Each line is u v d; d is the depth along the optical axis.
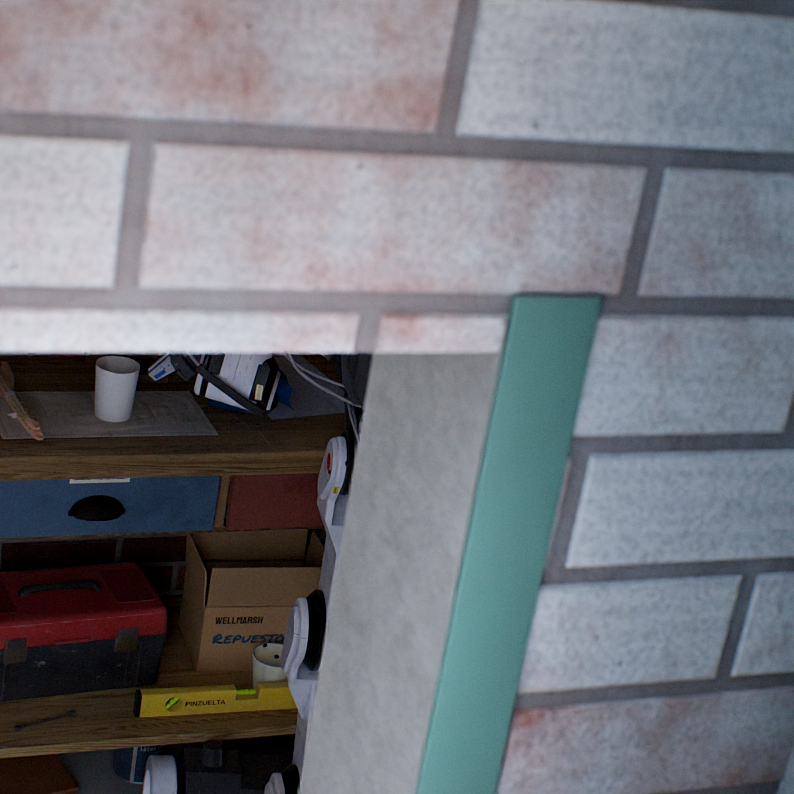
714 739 1.058
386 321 0.862
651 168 0.884
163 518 3.439
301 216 0.824
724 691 1.047
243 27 0.778
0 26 0.741
